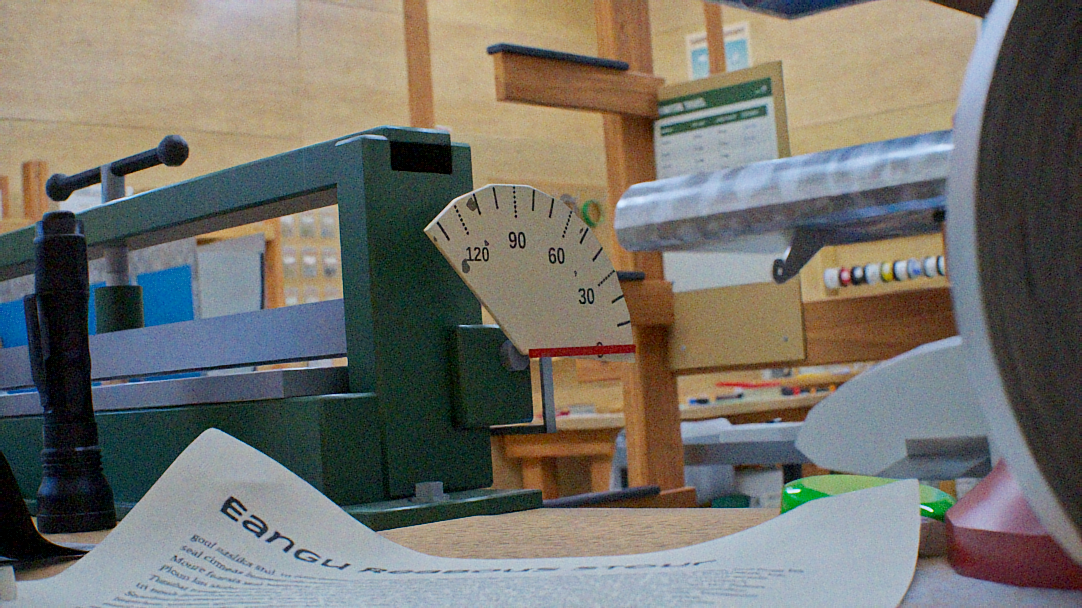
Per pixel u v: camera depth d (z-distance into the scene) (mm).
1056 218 197
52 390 658
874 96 7918
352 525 432
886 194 1531
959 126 205
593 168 5863
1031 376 196
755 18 8454
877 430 1800
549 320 682
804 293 8261
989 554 323
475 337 661
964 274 200
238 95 7250
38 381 658
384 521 576
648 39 2252
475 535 503
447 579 384
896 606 299
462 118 8321
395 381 636
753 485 5777
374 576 399
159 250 3064
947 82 7605
